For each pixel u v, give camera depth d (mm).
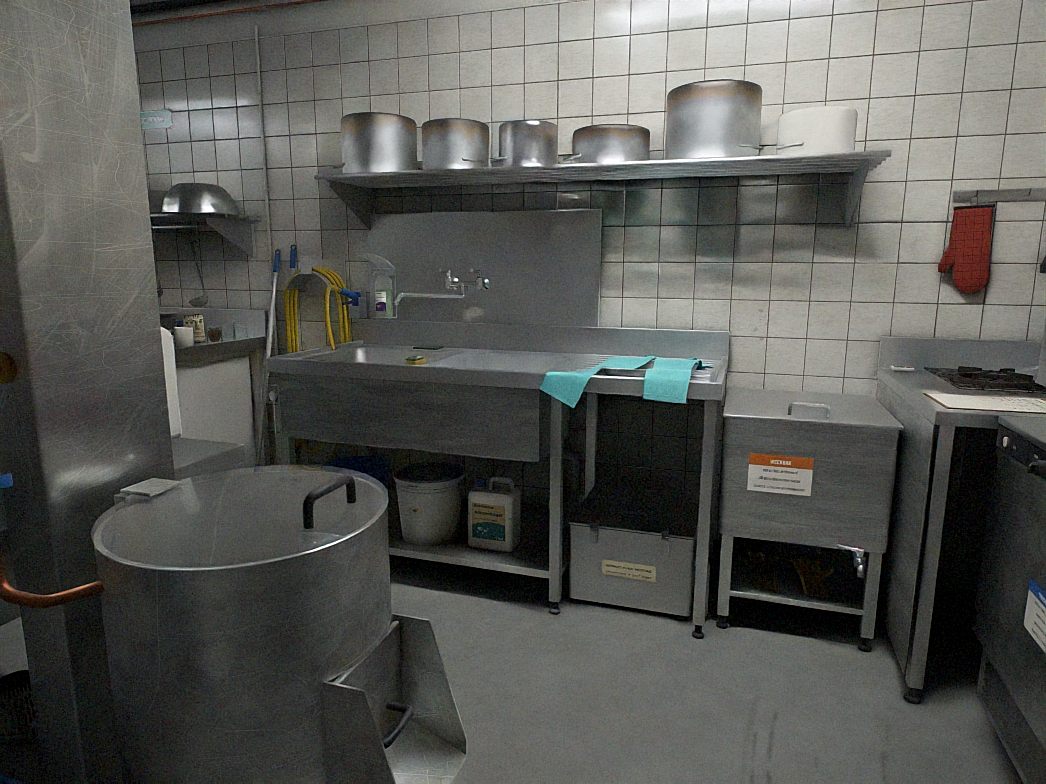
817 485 2184
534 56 2795
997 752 1780
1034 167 2336
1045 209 2348
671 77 2647
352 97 3081
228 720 811
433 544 2664
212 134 3344
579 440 3026
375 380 2494
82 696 998
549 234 2882
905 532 2032
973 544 2602
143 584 783
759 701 1984
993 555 1731
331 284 3156
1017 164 2350
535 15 2766
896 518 2153
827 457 2160
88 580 996
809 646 2273
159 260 3584
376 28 2986
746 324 2720
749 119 2321
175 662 794
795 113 2279
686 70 2628
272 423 3538
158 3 3255
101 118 972
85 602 993
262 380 3435
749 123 2324
